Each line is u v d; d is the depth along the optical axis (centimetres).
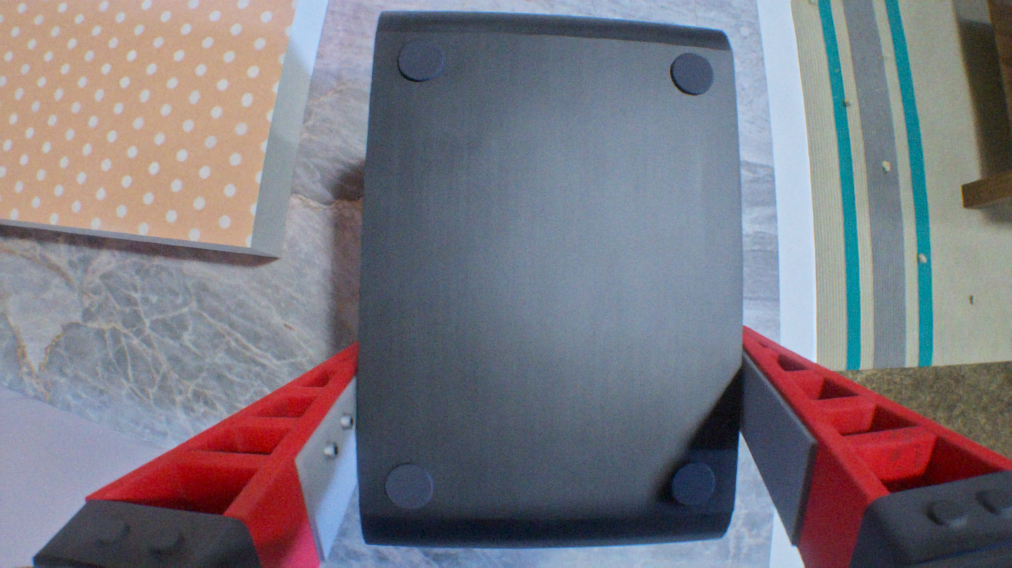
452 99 11.1
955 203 102.7
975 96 104.6
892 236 101.3
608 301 11.0
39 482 13.3
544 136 11.1
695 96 11.4
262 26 18.0
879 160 102.0
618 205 11.1
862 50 103.2
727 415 11.0
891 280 100.8
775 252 21.6
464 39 11.2
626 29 11.5
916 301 100.9
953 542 5.3
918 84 103.6
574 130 11.2
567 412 10.9
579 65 11.3
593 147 11.2
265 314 20.5
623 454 10.9
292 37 18.3
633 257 11.1
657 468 10.9
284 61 18.0
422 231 10.9
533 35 11.2
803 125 22.2
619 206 11.1
